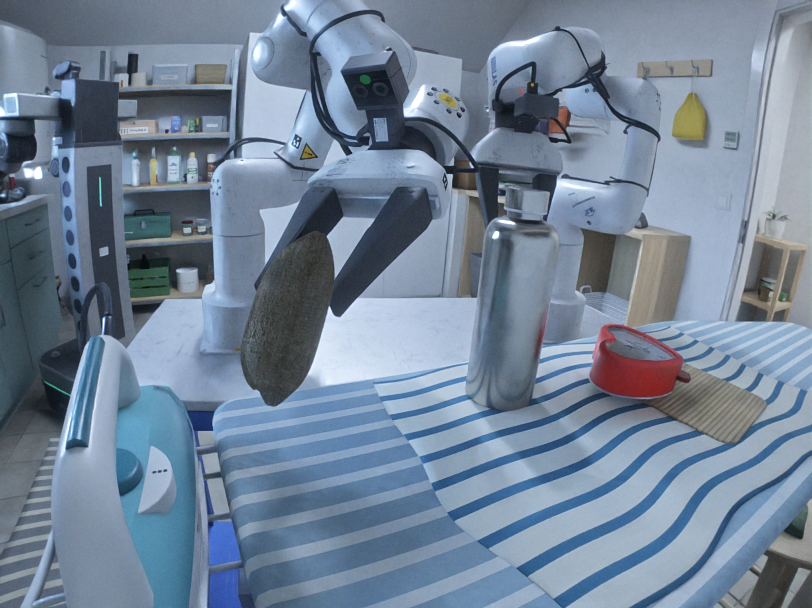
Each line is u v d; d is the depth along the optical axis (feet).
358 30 1.400
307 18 1.482
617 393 1.516
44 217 6.542
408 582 0.806
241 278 2.091
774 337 2.312
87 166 4.508
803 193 7.847
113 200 5.040
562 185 2.389
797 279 8.041
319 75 1.641
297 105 8.654
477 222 11.011
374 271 0.971
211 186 1.971
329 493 1.044
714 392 1.598
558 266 2.472
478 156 1.785
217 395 1.753
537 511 1.014
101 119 4.578
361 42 1.390
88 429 0.583
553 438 1.320
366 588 0.783
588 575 0.813
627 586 0.774
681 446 1.268
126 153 9.035
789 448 1.216
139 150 9.156
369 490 1.068
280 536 0.891
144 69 8.567
